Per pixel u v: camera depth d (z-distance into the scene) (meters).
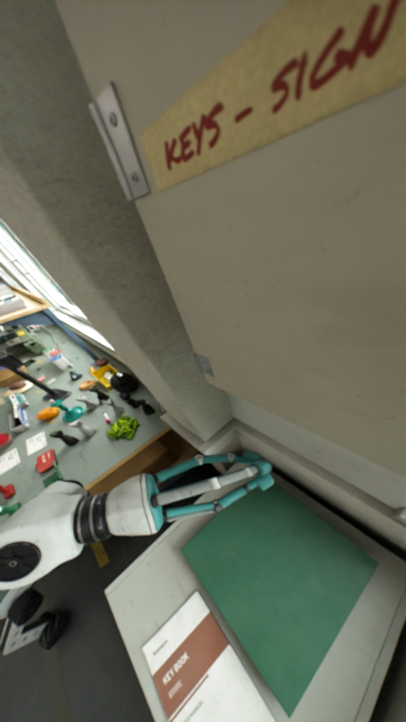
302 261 0.085
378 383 0.104
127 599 0.471
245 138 0.068
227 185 0.082
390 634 0.370
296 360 0.130
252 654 0.362
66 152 0.136
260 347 0.145
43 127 0.125
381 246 0.066
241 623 0.391
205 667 0.378
